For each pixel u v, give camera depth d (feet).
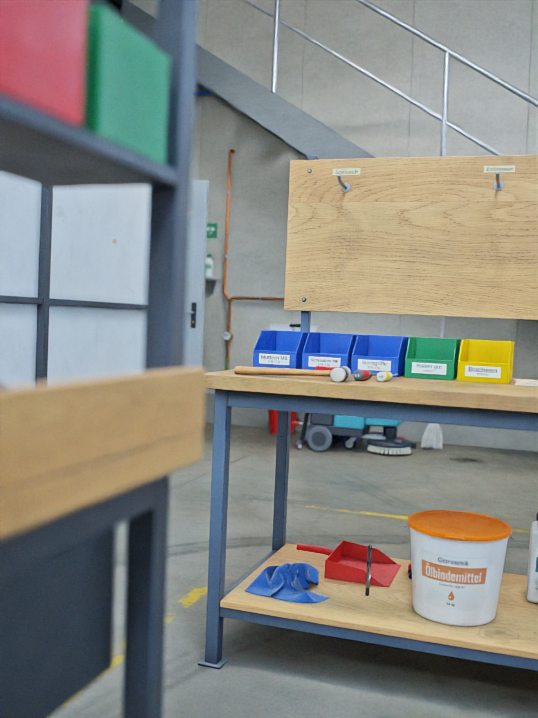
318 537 11.872
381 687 7.004
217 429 7.215
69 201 12.129
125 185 3.039
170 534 11.695
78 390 2.291
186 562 10.392
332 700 6.726
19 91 2.050
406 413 6.645
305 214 8.976
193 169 24.183
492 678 7.256
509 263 8.251
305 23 22.840
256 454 18.938
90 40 2.424
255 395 7.094
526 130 20.910
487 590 6.855
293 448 20.052
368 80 22.285
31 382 11.459
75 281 12.425
